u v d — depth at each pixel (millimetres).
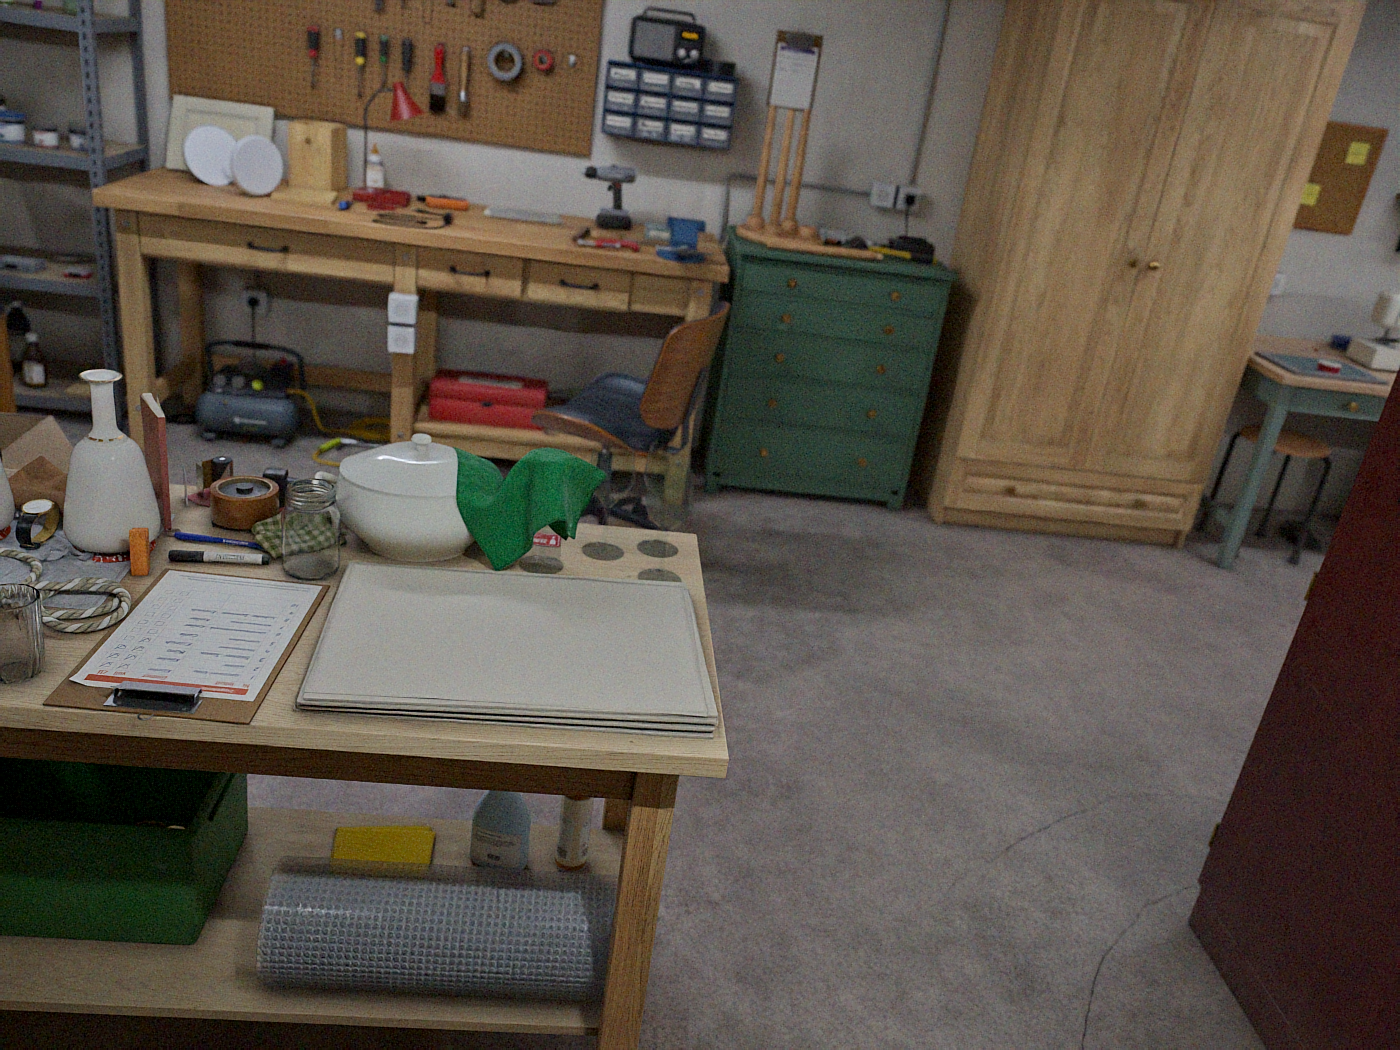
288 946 1736
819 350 4094
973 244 4198
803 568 3793
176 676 1366
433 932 1752
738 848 2453
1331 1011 1968
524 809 1912
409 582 1611
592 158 4223
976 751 2924
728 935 2213
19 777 1889
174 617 1485
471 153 4188
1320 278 4594
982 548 4157
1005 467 4208
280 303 4367
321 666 1388
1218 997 2238
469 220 3905
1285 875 2124
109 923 1683
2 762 1843
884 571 3858
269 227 3646
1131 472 4250
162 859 1641
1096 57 3640
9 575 1531
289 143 3948
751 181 4294
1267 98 3727
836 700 3059
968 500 4254
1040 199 3821
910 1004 2115
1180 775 2949
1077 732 3075
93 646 1407
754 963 2156
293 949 1693
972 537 4241
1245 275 3970
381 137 4146
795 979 2133
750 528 4039
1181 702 3304
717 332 3362
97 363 4416
